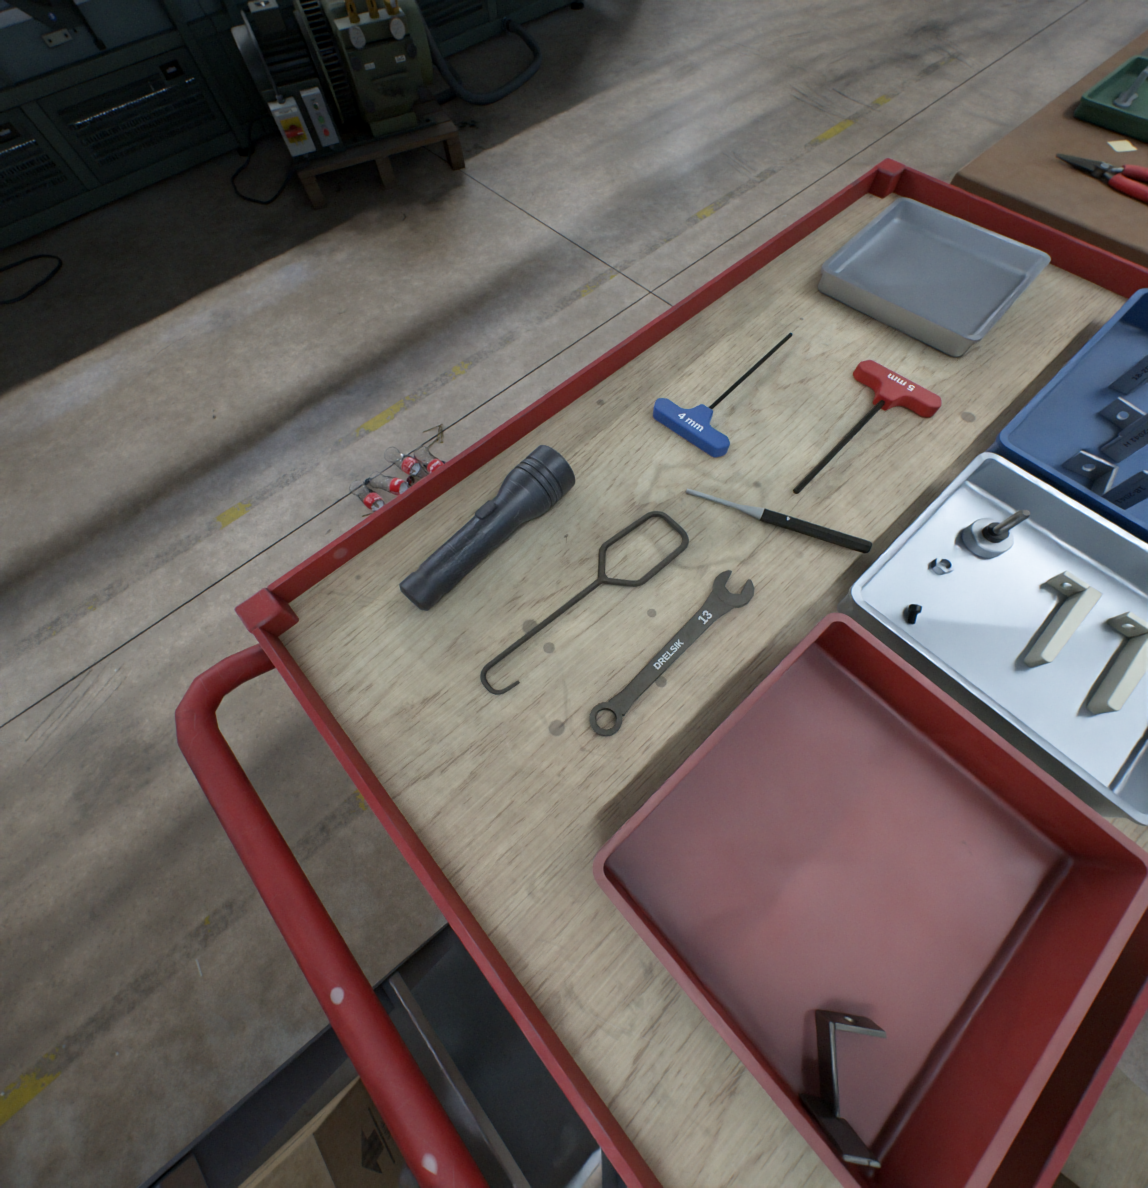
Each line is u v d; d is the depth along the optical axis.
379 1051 0.273
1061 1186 0.658
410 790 0.333
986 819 0.310
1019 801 0.303
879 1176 0.243
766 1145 0.256
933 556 0.386
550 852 0.314
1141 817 0.281
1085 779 0.290
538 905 0.303
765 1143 0.256
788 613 0.375
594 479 0.432
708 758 0.331
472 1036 0.886
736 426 0.451
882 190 0.578
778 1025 0.272
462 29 2.607
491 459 0.445
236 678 0.386
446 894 0.291
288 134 1.905
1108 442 0.425
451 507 0.425
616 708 0.344
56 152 1.994
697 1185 0.251
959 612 0.367
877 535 0.400
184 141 2.201
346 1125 0.493
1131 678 0.327
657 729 0.343
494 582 0.394
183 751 0.345
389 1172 0.500
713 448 0.427
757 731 0.337
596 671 0.362
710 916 0.294
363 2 1.792
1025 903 0.291
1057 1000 0.243
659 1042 0.274
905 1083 0.261
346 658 0.372
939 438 0.438
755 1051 0.257
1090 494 0.369
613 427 0.455
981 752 0.300
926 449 0.433
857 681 0.347
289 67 1.881
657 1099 0.265
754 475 0.428
